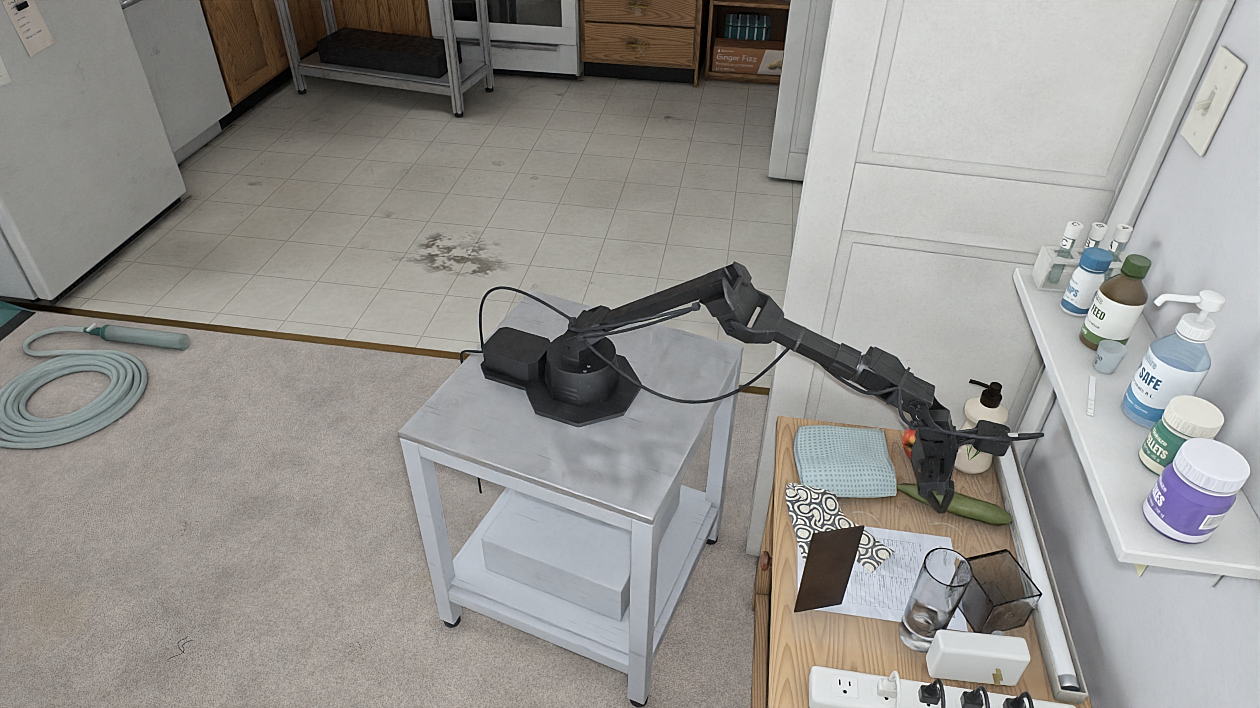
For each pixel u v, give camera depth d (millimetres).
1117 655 1091
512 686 1672
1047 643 1124
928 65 1176
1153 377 910
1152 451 879
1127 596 1082
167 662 1704
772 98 4146
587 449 1392
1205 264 988
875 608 1190
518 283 2816
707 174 3477
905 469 1407
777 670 1113
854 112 1239
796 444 1433
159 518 2000
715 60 4275
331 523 1994
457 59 3758
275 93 4117
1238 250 926
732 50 4231
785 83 3178
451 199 3278
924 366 1488
